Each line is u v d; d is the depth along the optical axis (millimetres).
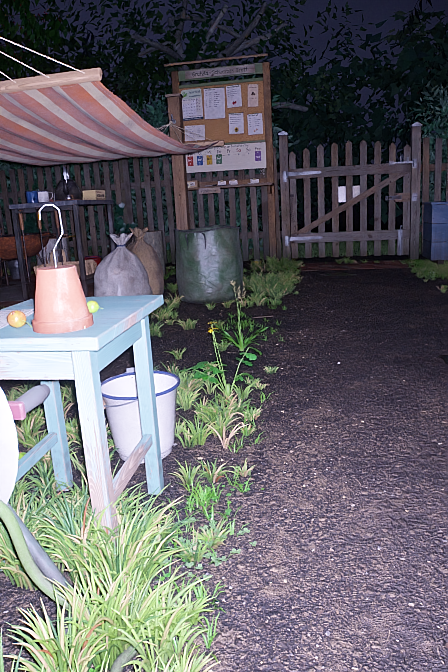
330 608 838
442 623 791
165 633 728
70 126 1924
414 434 1443
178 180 3920
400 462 1295
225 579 922
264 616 831
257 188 6506
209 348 2450
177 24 9061
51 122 1861
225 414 1605
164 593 758
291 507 1131
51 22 6934
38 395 828
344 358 2181
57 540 848
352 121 11775
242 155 5264
